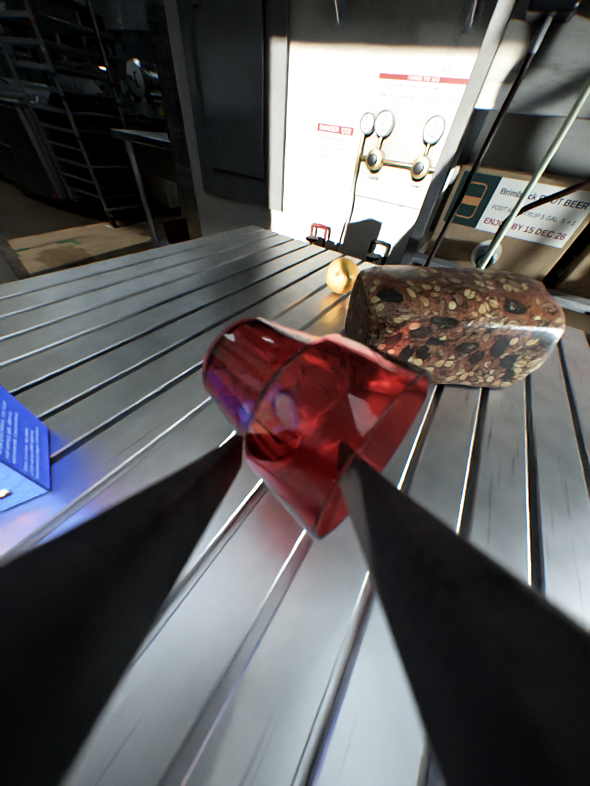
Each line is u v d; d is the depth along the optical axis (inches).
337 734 5.36
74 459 8.77
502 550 8.20
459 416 12.14
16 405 8.12
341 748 5.25
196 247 23.84
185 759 5.24
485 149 20.26
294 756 5.12
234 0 35.80
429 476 9.76
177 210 145.39
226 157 49.06
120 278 18.01
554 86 18.47
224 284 19.09
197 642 6.06
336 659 6.12
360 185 41.36
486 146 20.14
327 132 40.10
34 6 77.30
